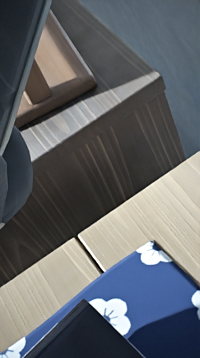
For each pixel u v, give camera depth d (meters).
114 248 0.579
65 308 0.558
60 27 0.649
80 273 0.574
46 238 0.663
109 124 0.600
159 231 0.576
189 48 0.898
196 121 1.052
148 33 1.002
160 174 0.691
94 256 0.580
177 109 1.105
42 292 0.574
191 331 0.515
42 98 0.593
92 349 0.424
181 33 0.889
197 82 0.948
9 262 0.657
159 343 0.517
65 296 0.565
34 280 0.583
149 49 1.048
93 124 0.590
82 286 0.566
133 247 0.574
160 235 0.573
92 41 0.647
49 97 0.597
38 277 0.584
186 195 0.589
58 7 0.692
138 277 0.555
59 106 0.606
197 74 0.931
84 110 0.598
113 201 0.680
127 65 0.615
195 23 0.840
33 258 0.672
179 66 0.967
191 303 0.528
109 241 0.584
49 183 0.617
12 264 0.661
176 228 0.572
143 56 1.105
